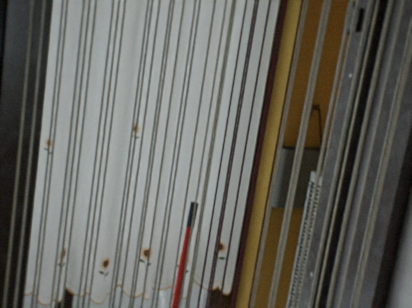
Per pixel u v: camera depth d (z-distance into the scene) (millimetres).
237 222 2609
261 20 2438
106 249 2430
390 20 1445
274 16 2438
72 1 2196
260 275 2715
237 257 2806
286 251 2730
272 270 2729
